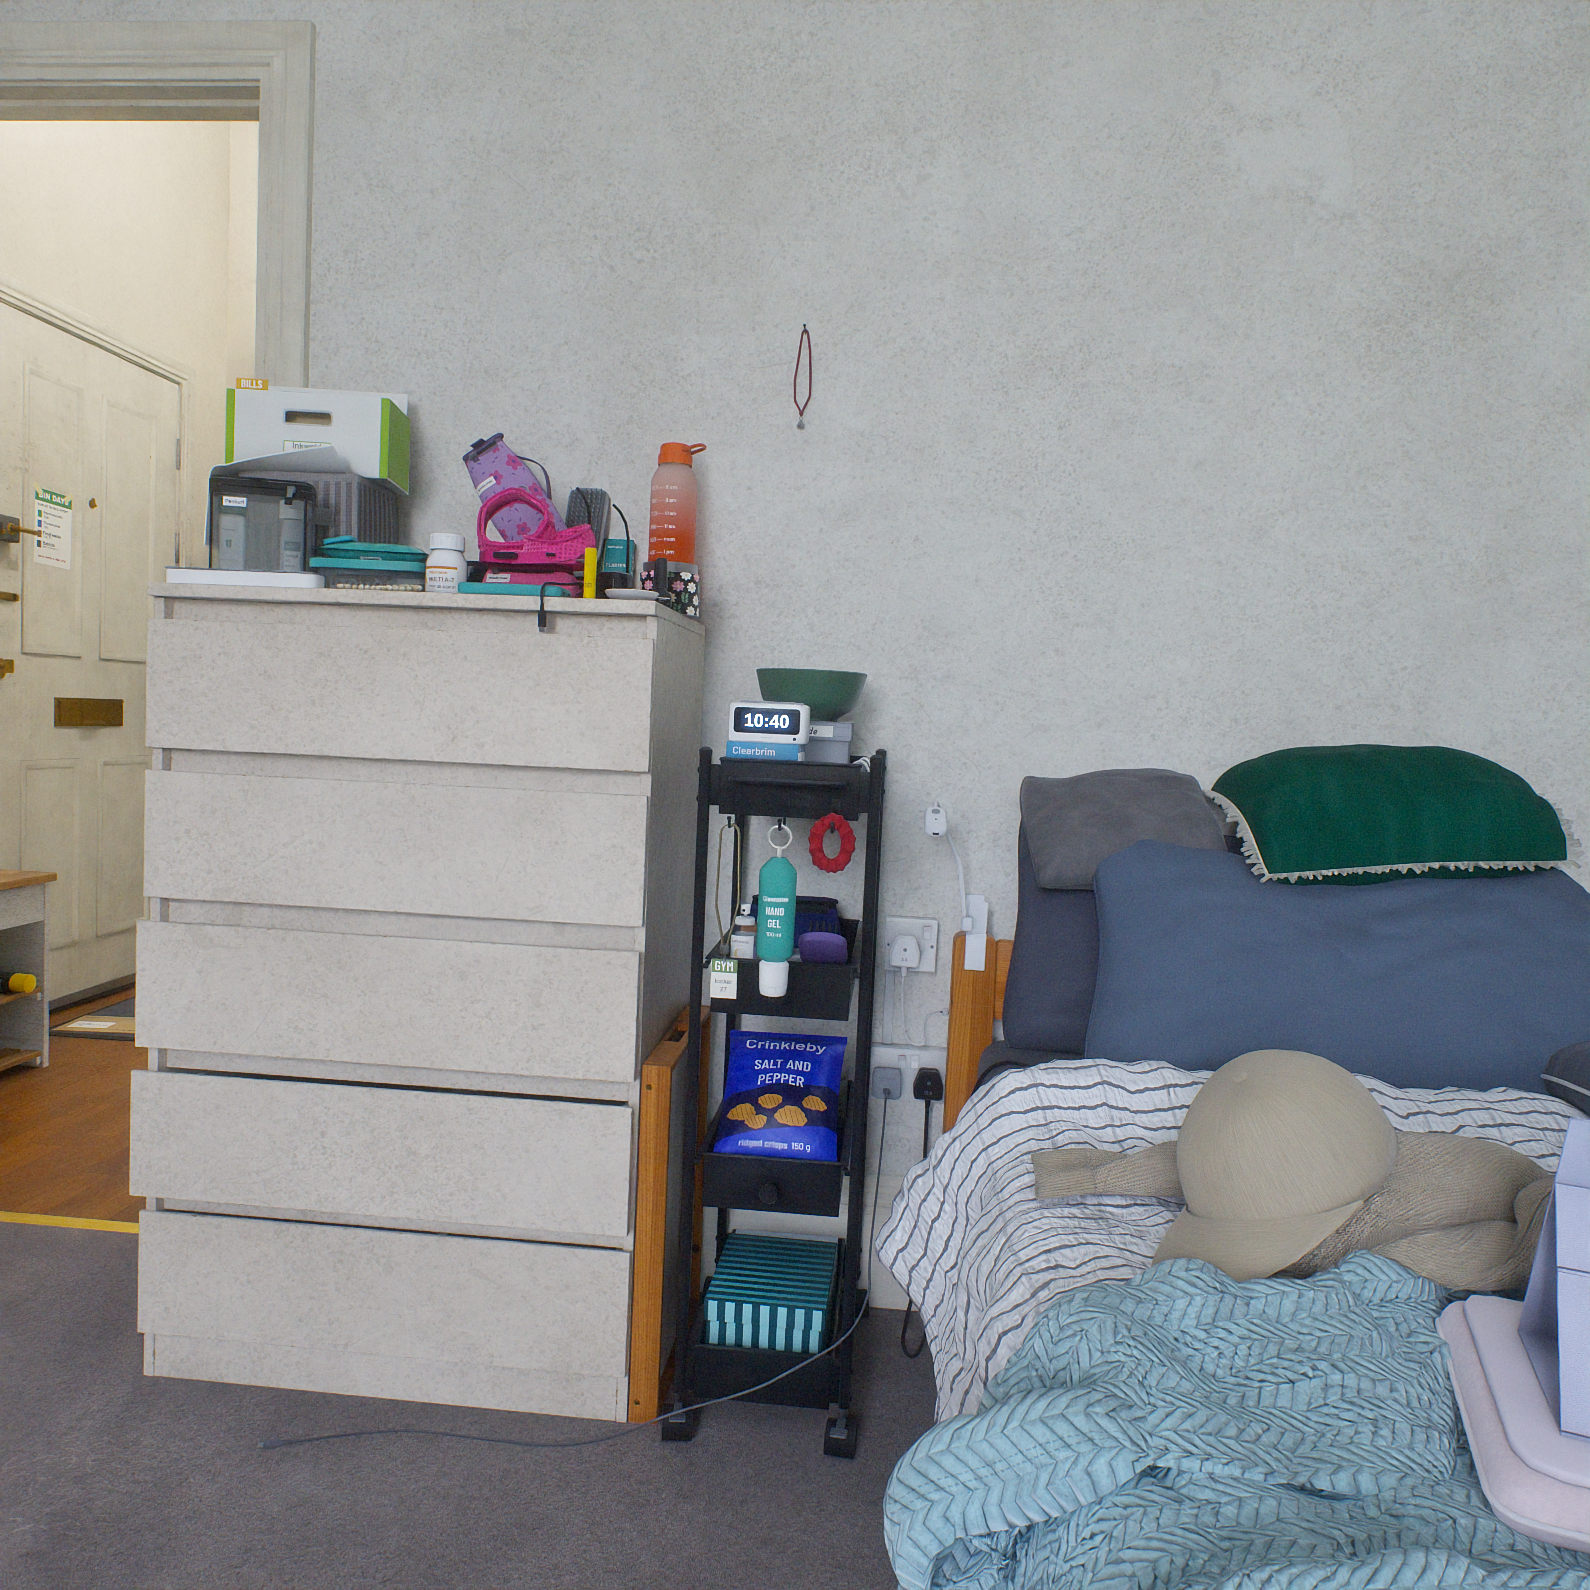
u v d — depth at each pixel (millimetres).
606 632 1596
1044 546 1918
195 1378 1689
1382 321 1854
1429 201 1838
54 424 3397
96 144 3510
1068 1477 686
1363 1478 678
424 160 1973
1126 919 1643
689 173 1936
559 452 1980
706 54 1923
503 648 1573
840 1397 1590
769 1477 1531
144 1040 1633
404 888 1603
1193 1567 617
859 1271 1959
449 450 1996
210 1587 1299
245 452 1807
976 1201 1303
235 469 1783
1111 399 1896
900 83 1899
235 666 1607
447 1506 1448
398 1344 1639
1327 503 1876
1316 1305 827
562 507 1985
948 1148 1369
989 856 1953
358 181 1985
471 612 1611
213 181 4095
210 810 1621
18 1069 3011
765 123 1921
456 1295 1628
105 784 3695
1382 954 1530
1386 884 1624
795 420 1942
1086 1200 1146
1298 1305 829
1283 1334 809
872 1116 1994
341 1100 1604
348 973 1602
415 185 1977
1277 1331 811
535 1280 1617
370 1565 1343
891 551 1940
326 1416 1617
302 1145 1613
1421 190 1838
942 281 1910
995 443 1916
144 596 3838
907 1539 709
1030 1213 1118
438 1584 1319
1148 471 1897
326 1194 1613
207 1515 1412
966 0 1883
